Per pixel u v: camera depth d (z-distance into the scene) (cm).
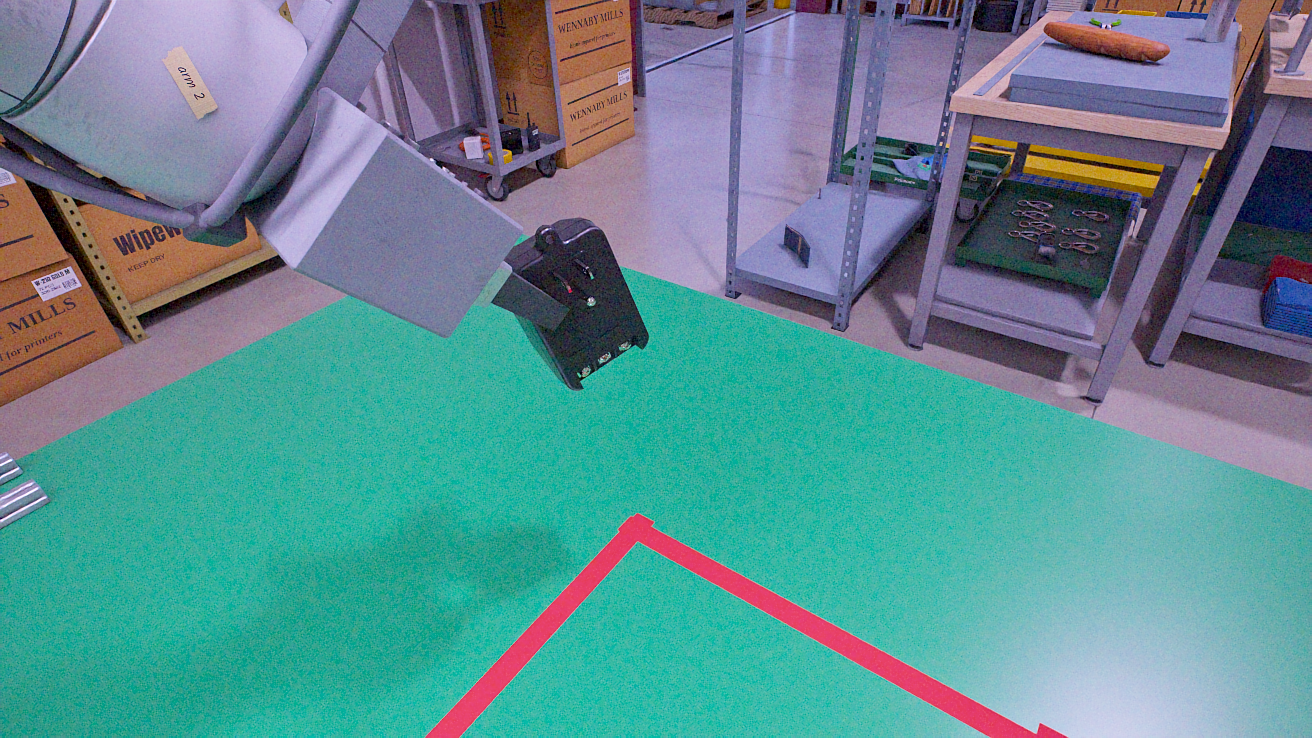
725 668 51.6
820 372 80.1
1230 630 53.0
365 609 56.5
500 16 343.1
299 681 51.7
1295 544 59.2
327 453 71.4
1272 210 255.6
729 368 81.2
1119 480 65.6
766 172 358.5
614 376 80.5
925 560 58.9
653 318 90.2
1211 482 65.1
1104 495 64.1
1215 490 64.3
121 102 19.7
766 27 640.5
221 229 23.5
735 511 63.7
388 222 24.1
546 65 341.5
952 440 70.5
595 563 59.5
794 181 348.1
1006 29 597.5
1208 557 58.4
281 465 70.1
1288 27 209.3
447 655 53.0
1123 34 183.5
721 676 51.1
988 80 192.9
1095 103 168.7
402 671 52.1
